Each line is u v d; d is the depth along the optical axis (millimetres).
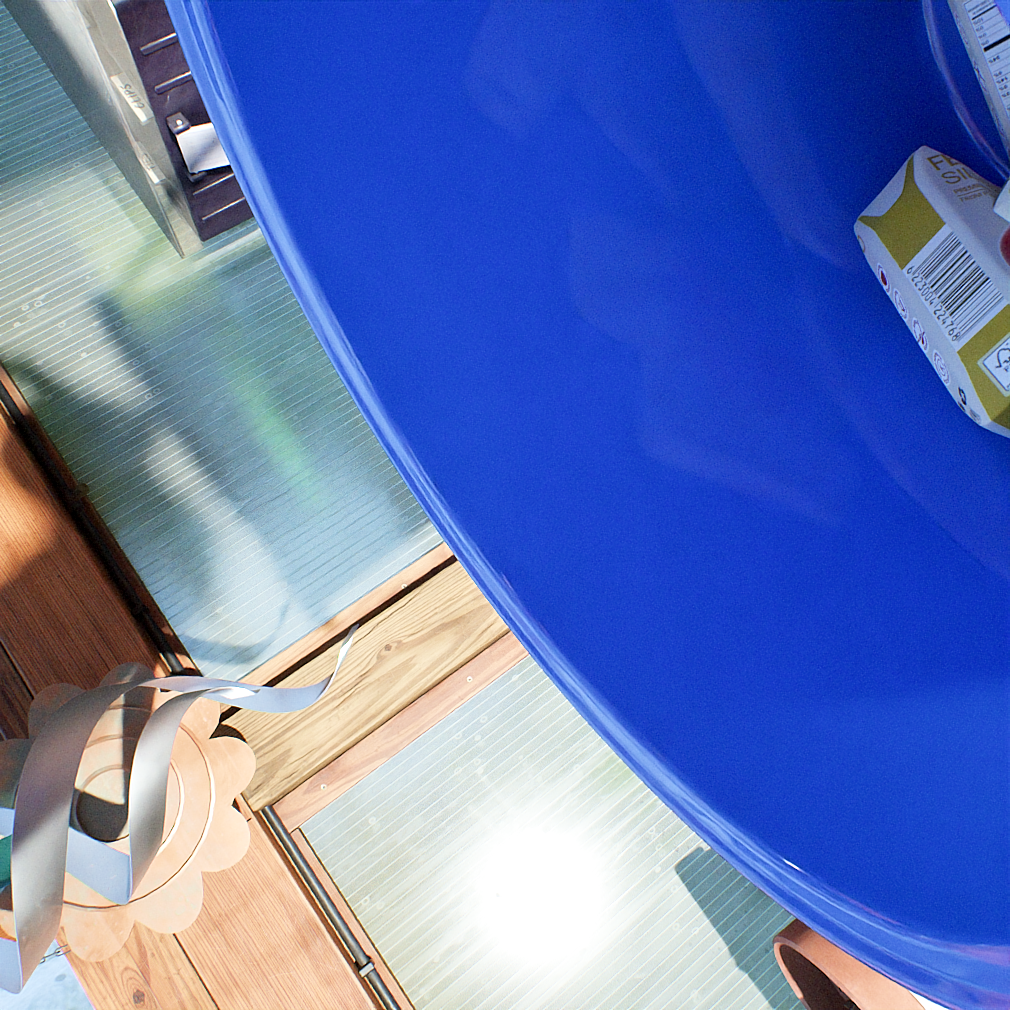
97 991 764
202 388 1005
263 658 922
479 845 894
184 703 555
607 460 298
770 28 306
